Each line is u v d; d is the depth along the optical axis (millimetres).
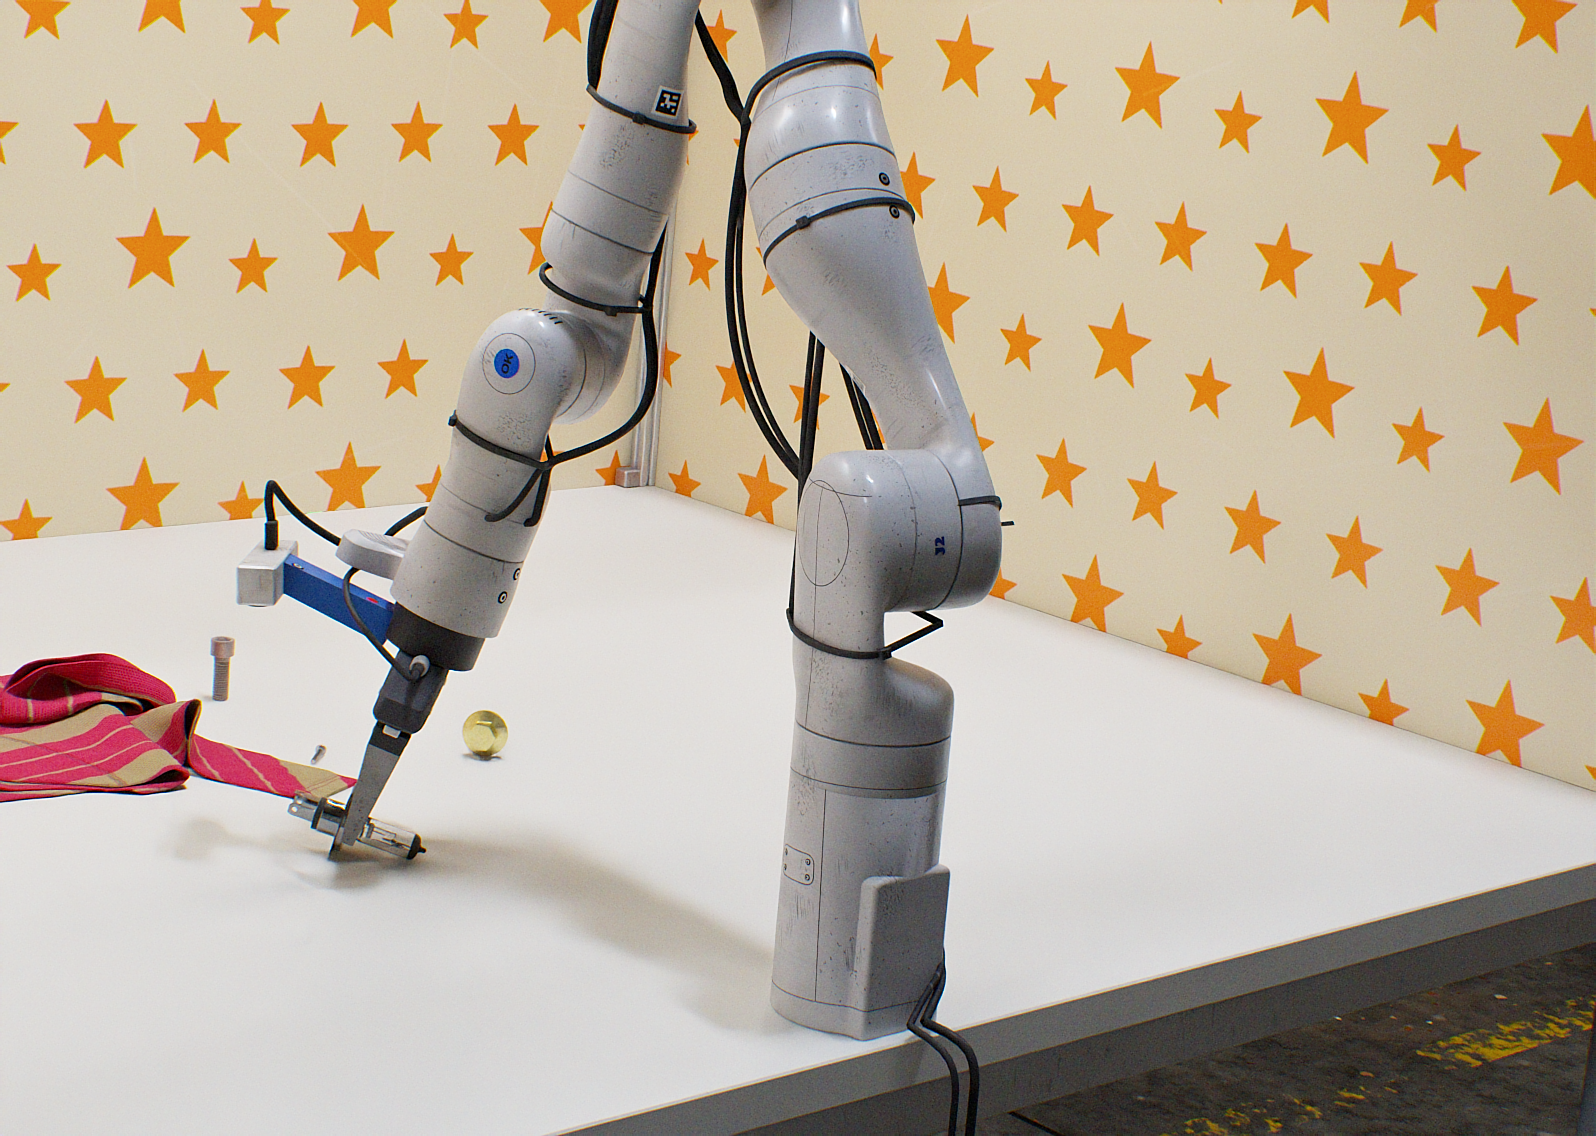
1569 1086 4161
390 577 2081
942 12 2967
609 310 2020
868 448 1938
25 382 2833
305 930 1958
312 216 2998
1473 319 2560
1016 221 2920
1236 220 2731
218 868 2054
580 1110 1726
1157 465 2819
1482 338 2555
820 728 1840
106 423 2897
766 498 3204
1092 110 2841
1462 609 2592
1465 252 2561
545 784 2290
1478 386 2562
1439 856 2310
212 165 2914
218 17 2885
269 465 3026
